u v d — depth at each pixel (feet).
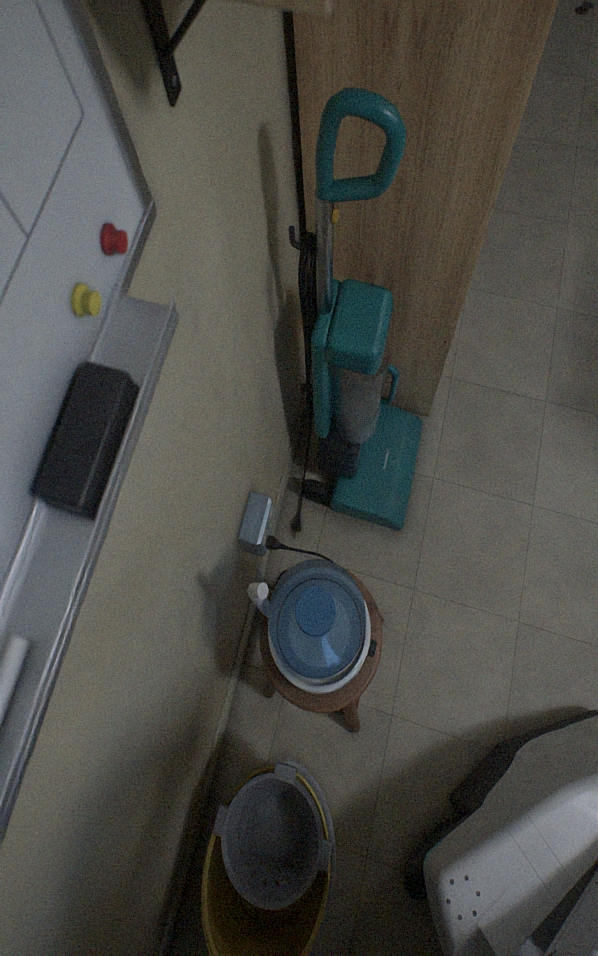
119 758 2.611
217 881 4.109
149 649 2.714
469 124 2.928
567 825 3.462
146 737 2.933
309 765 4.802
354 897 4.497
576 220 6.249
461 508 5.373
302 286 3.232
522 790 3.776
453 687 4.909
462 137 3.001
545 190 6.396
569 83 6.838
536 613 5.046
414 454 5.424
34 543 1.493
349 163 3.358
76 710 2.081
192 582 3.183
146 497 2.319
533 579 5.135
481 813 3.844
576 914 3.206
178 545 2.825
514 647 4.973
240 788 3.910
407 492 5.319
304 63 2.914
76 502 1.421
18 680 1.390
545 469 5.432
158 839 3.566
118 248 1.571
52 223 1.355
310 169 3.482
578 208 6.294
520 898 3.367
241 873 3.843
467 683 4.911
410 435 5.424
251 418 3.748
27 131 1.216
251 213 2.908
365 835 4.620
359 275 4.177
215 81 2.173
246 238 2.909
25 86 1.185
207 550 3.350
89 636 2.065
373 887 4.509
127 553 2.246
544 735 4.372
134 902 3.321
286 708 4.948
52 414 1.509
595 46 6.986
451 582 5.175
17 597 1.452
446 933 3.371
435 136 3.043
